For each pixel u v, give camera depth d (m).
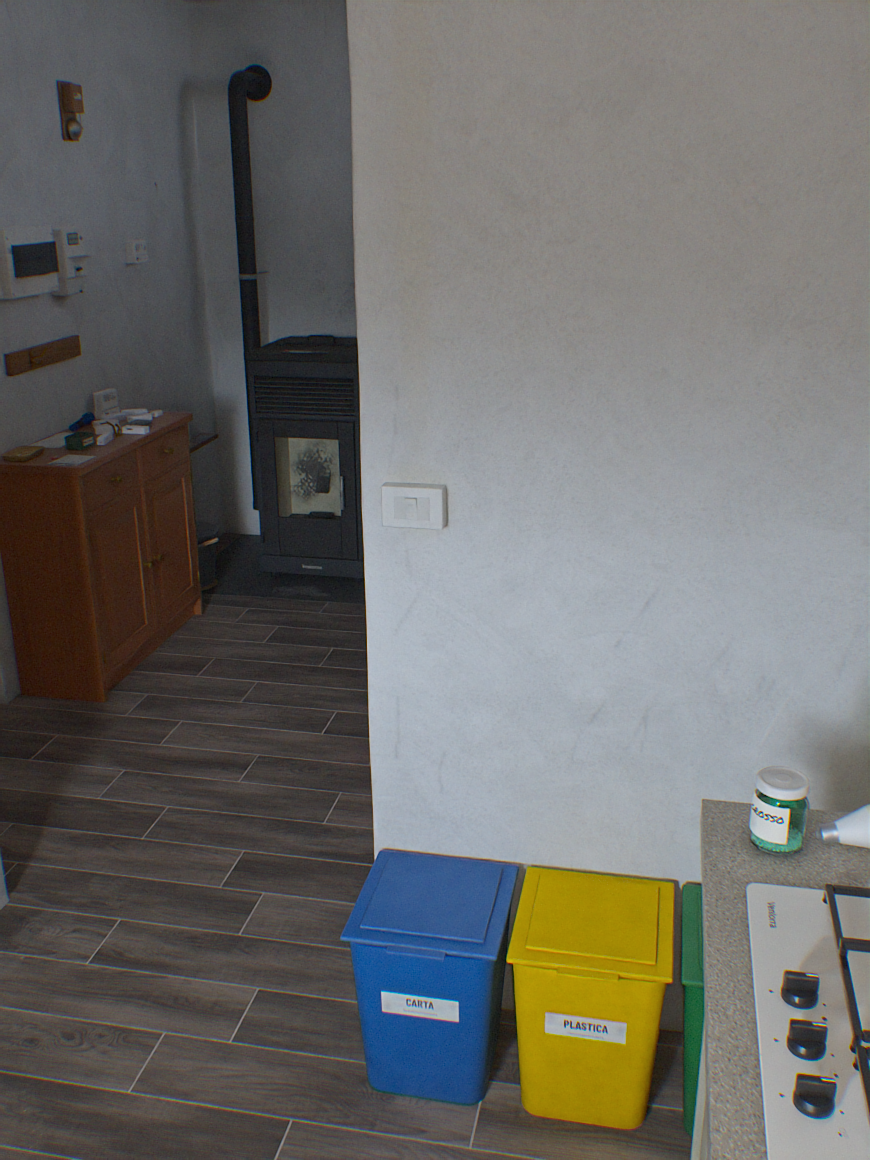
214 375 5.543
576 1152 2.127
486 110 1.883
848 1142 1.028
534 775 2.289
